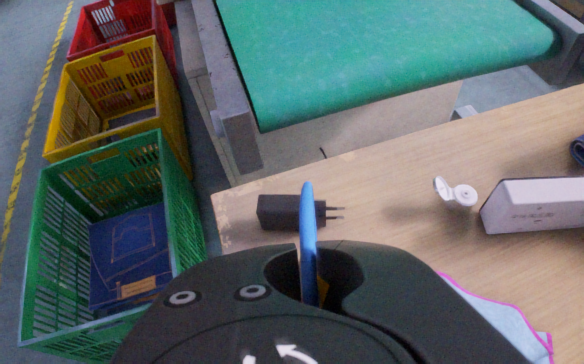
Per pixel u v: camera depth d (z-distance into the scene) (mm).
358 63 510
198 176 1353
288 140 997
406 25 569
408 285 67
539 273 310
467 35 547
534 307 292
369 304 61
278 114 484
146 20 1964
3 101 1792
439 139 414
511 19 579
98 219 1231
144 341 52
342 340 50
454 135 417
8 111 1727
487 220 332
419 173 387
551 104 444
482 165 388
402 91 529
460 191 344
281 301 65
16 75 1948
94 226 1039
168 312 62
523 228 327
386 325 53
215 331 55
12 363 952
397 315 56
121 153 1030
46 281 831
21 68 1992
